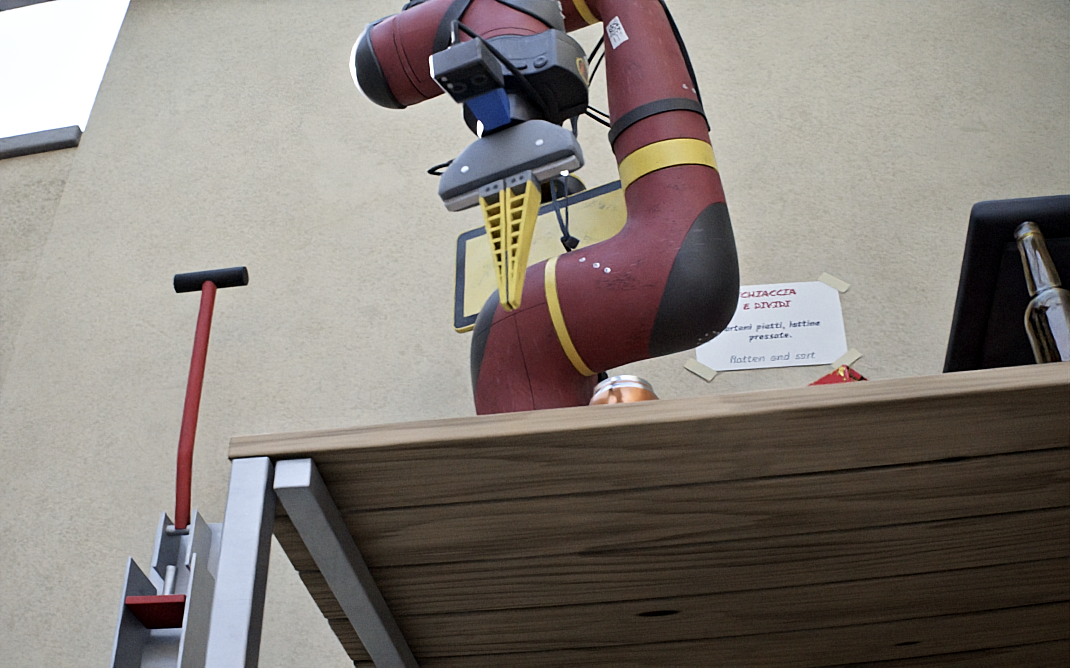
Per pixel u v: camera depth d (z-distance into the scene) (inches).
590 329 52.44
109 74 95.15
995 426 38.61
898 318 69.87
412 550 44.43
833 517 42.84
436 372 72.34
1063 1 84.69
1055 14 83.92
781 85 82.86
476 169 39.34
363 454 39.64
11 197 87.96
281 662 62.54
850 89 81.75
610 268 52.23
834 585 46.88
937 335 68.76
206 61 93.95
